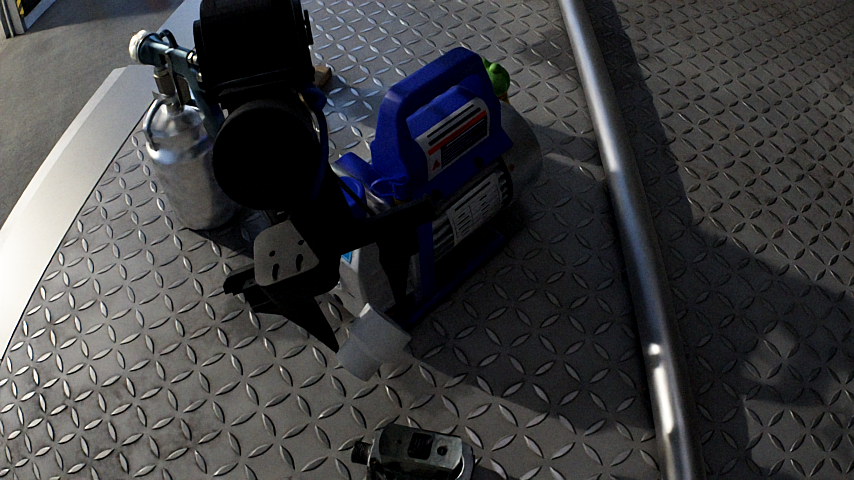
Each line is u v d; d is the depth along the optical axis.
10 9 3.115
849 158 0.786
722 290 0.660
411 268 0.604
